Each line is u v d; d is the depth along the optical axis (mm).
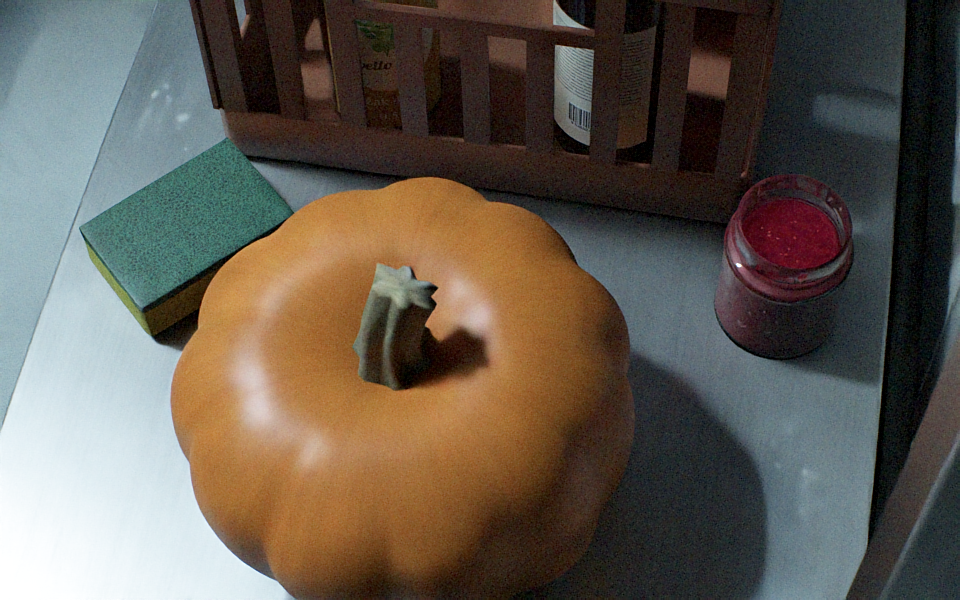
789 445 909
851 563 873
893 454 1072
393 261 805
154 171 1009
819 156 1005
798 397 923
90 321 957
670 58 866
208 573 878
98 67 1305
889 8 1063
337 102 1001
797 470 901
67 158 1261
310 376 779
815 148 1008
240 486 769
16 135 1274
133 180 1006
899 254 1184
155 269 934
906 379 1098
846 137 1012
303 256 808
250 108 1024
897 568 502
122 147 1019
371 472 755
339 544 757
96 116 1280
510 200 993
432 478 754
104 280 971
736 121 898
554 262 817
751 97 879
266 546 777
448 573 762
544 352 783
